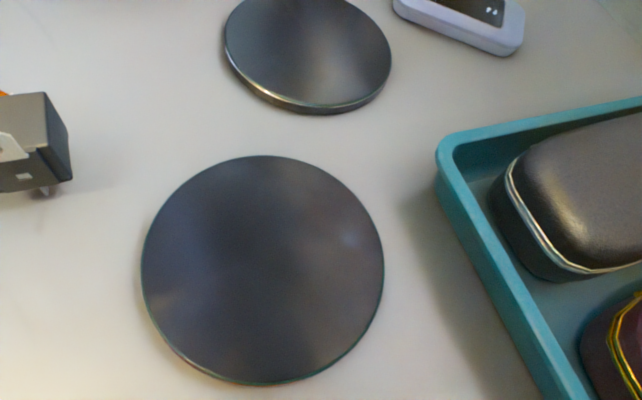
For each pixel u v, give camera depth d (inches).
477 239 6.49
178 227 6.34
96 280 6.01
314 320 6.05
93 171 6.86
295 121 8.27
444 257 7.39
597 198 6.40
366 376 6.10
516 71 10.59
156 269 5.96
